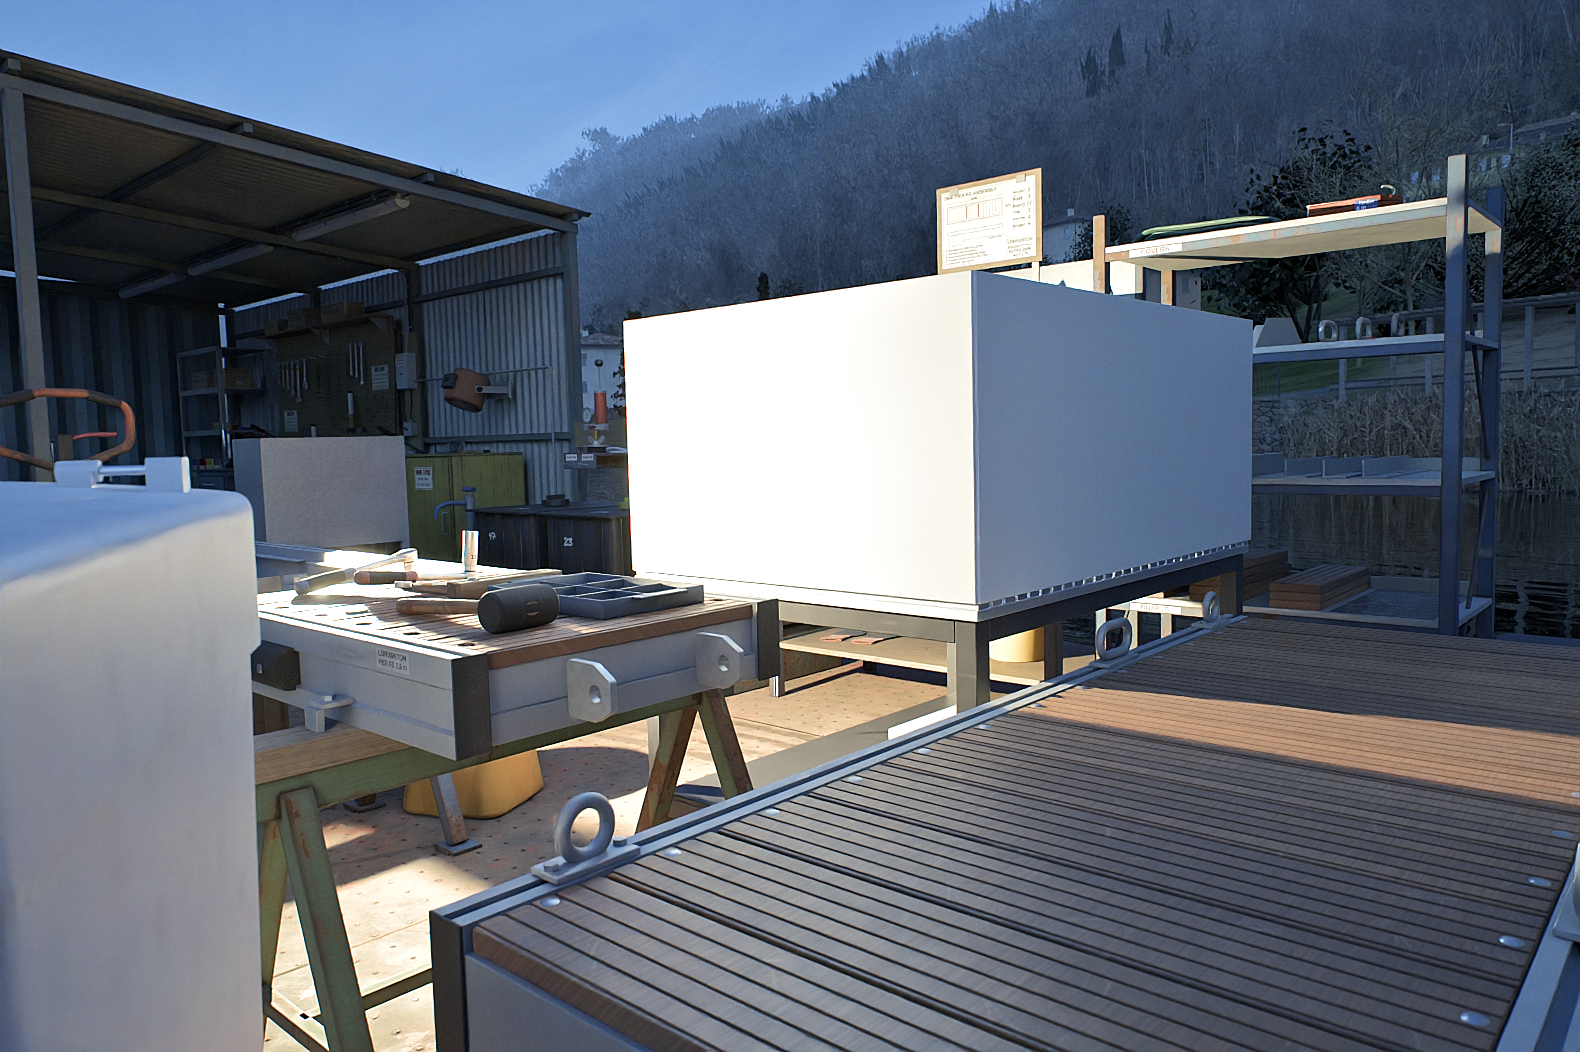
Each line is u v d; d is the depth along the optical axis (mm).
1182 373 2369
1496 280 3063
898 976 814
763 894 970
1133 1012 755
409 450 7389
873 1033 738
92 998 444
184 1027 589
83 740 427
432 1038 1848
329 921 1431
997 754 1372
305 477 5058
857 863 1032
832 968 840
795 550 2059
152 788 537
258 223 6528
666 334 2262
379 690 1490
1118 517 2160
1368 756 1325
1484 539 3130
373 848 2735
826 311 1962
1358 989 779
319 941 1413
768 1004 778
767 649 1769
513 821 2906
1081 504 2042
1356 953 832
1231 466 2601
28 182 4175
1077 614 2079
